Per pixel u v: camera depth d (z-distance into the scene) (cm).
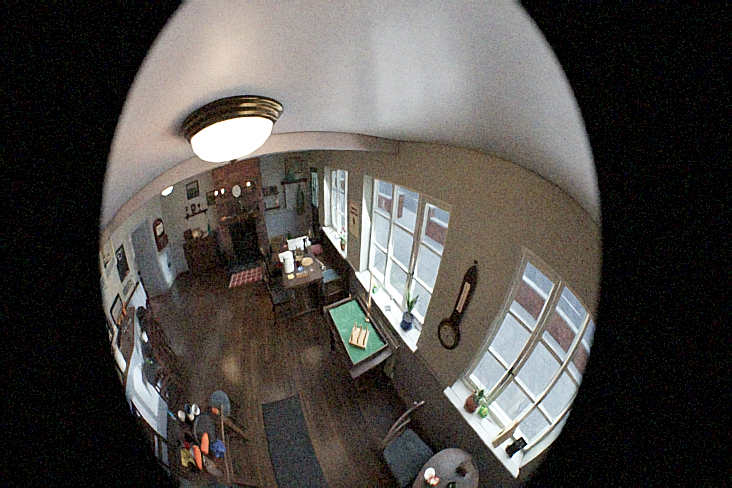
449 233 100.1
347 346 165.3
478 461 52.5
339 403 172.1
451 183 91.7
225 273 367.7
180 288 278.1
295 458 107.9
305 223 536.7
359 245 234.0
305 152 456.4
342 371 210.1
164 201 238.0
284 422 141.2
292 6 6.8
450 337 102.5
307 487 81.8
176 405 75.0
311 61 18.6
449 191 94.5
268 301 310.2
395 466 81.3
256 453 97.4
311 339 251.2
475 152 69.9
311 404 167.5
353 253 257.4
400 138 112.2
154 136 10.6
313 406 165.6
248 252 402.4
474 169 73.4
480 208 74.7
